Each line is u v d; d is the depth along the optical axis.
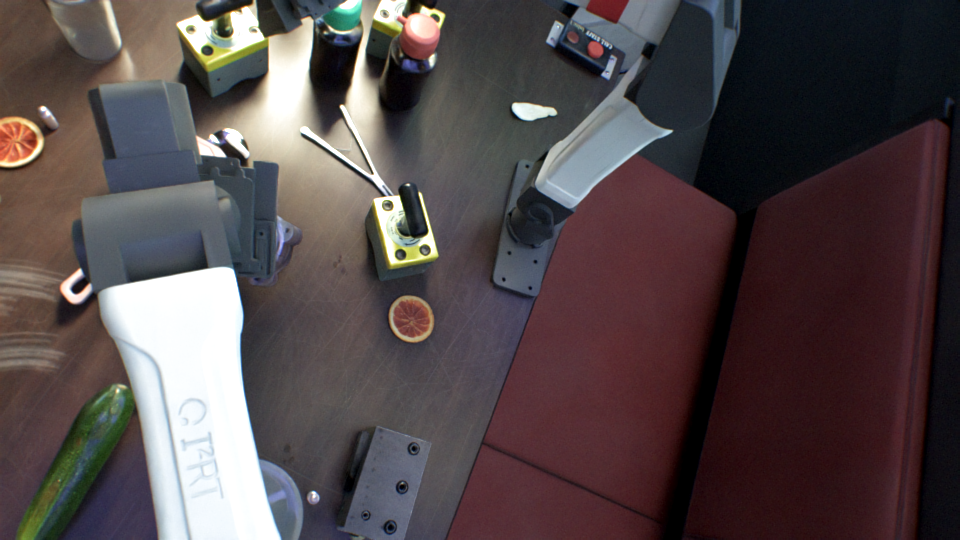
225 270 0.307
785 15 1.890
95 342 0.634
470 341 0.768
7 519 0.571
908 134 0.956
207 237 0.308
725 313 1.272
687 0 0.389
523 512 1.017
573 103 0.923
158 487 0.263
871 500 0.727
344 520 0.612
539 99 0.904
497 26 0.915
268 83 0.773
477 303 0.785
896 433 0.743
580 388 1.111
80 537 0.586
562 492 1.049
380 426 0.705
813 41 1.661
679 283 1.246
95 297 0.645
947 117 0.930
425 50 0.701
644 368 1.167
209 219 0.312
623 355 1.160
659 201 1.286
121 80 0.714
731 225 1.340
